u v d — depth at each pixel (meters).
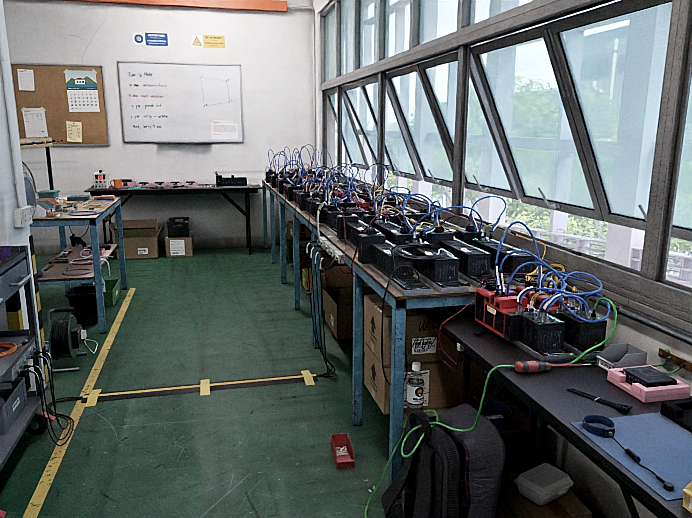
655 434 1.325
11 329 2.754
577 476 2.125
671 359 1.639
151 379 3.273
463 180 3.151
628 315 1.790
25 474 2.376
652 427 1.356
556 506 1.910
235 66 6.522
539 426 2.221
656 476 1.151
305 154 6.918
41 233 6.443
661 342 1.696
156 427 2.747
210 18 6.372
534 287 1.828
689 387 1.503
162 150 6.546
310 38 6.653
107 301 4.568
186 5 6.223
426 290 2.062
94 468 2.417
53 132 6.248
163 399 3.031
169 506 2.174
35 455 2.513
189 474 2.375
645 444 1.282
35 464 2.446
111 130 6.383
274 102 6.712
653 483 1.142
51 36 6.066
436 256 2.157
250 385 3.188
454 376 2.340
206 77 6.478
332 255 2.856
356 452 2.539
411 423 1.907
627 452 1.236
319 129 6.636
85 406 2.953
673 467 1.196
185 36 6.353
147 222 6.582
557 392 1.538
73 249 4.798
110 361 3.525
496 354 1.796
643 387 1.495
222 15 6.393
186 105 6.492
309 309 4.553
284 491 2.265
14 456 2.505
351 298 3.819
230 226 6.897
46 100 6.169
